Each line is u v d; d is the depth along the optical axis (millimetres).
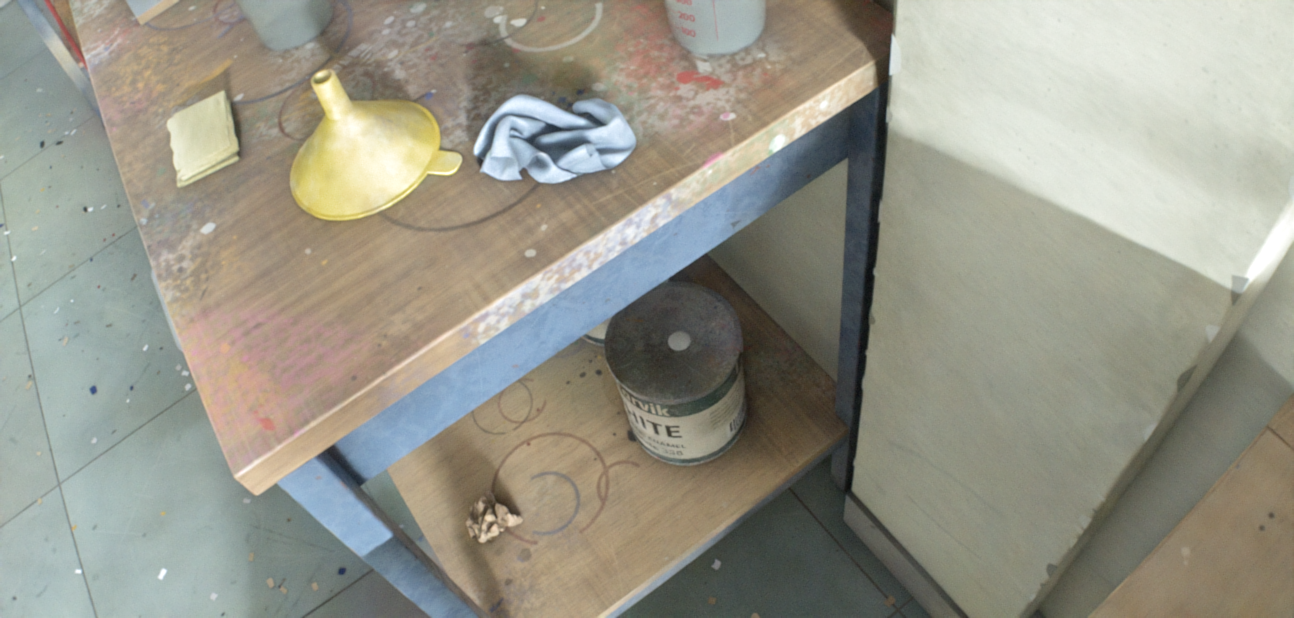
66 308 1871
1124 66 477
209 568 1468
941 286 785
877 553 1327
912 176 729
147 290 1861
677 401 1081
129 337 1792
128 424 1664
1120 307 593
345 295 636
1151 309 566
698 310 1144
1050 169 581
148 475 1591
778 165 785
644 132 686
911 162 719
